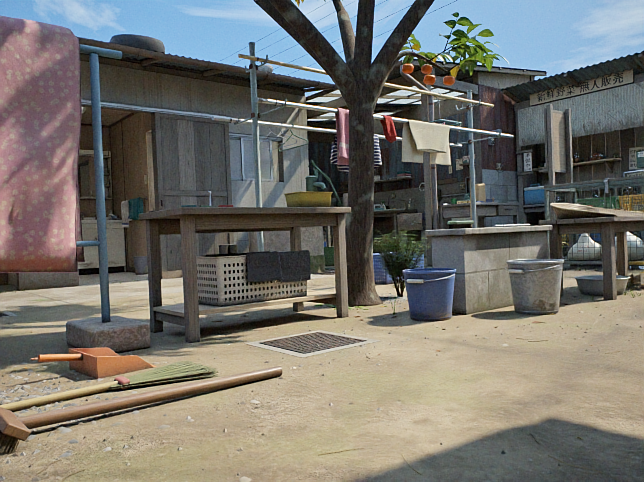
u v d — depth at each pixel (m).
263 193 7.133
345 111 3.969
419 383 1.492
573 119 6.896
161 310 2.441
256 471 0.970
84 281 6.363
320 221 2.671
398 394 1.398
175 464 1.016
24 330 2.759
